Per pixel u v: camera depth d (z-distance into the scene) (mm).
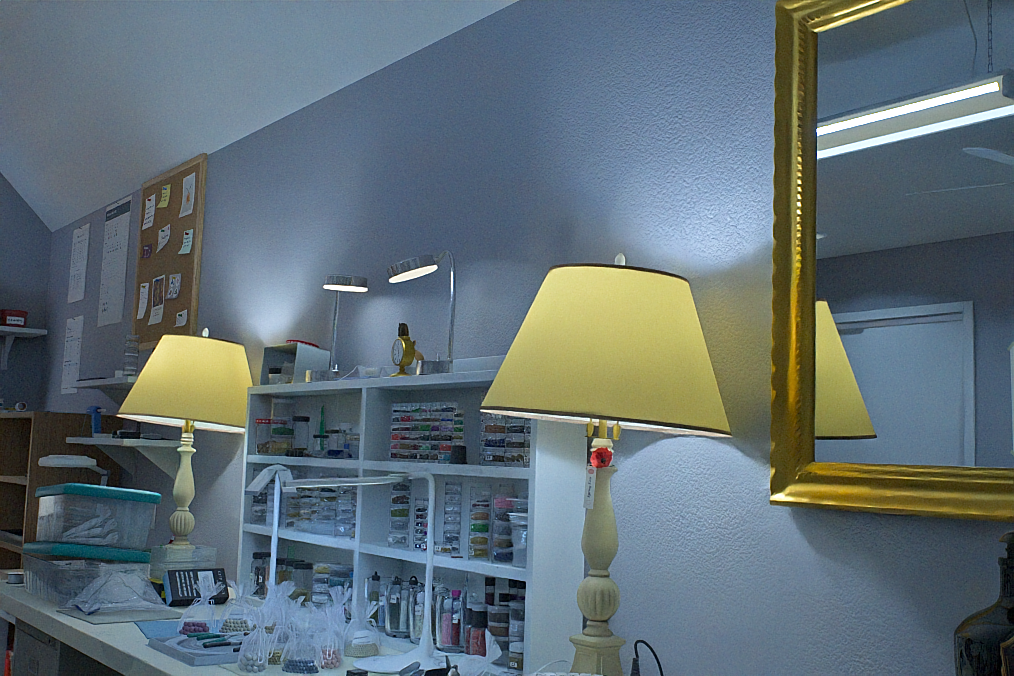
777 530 1602
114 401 3742
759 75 1705
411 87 2534
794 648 1561
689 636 1719
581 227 2011
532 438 1867
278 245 3024
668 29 1875
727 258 1725
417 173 2480
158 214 3778
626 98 1945
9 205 4793
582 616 1895
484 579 2118
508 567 1893
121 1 3193
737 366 1689
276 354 2796
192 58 3161
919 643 1409
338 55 2724
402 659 1933
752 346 1669
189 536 3343
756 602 1621
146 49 3289
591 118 2016
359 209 2679
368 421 2324
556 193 2078
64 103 3903
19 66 3928
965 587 1367
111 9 3259
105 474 3767
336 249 2755
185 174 3606
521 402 1517
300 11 2700
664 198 1847
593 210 1989
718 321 1728
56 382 4625
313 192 2884
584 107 2034
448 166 2382
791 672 1561
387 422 2350
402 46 2550
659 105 1877
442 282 2360
